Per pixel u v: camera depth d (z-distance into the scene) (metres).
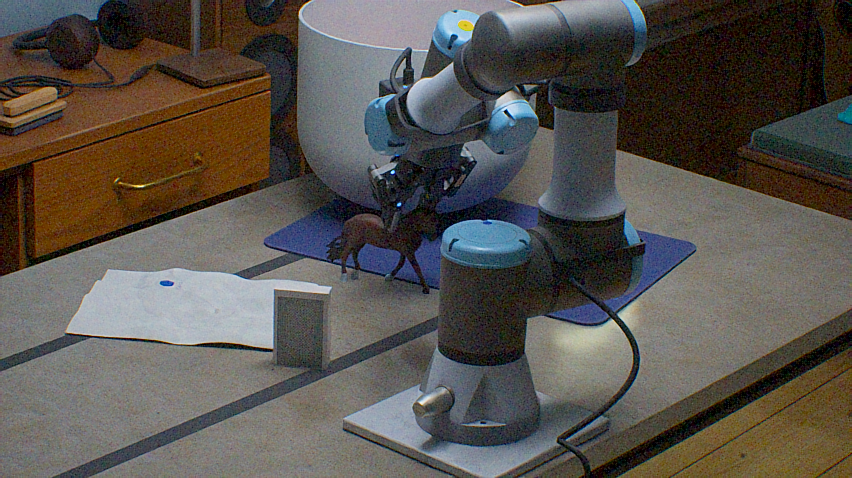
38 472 2.234
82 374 2.455
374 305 2.666
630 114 4.459
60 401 2.389
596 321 2.636
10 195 3.127
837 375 4.273
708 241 2.901
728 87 4.730
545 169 3.137
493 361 2.292
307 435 2.338
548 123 4.245
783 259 2.851
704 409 2.497
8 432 2.314
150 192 3.287
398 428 2.334
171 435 2.325
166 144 3.287
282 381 2.459
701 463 3.906
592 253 2.321
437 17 3.036
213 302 2.634
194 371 2.474
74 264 2.749
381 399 2.426
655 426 2.423
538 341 2.585
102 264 2.753
